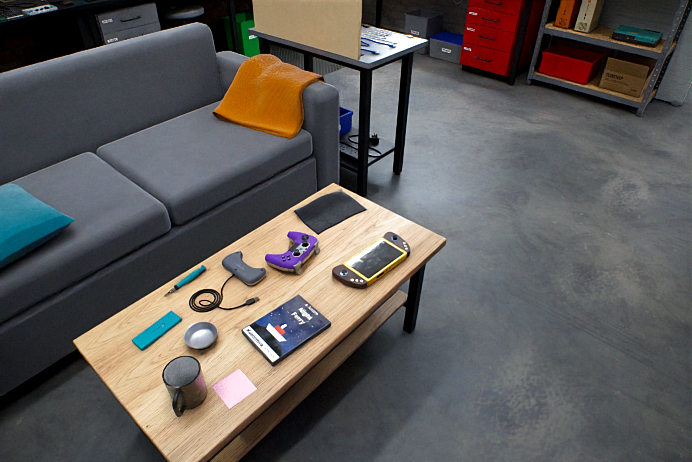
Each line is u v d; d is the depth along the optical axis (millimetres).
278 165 1952
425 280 1966
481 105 3390
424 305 1856
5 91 1649
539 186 2541
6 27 2590
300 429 1445
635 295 1896
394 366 1630
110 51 1899
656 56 3029
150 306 1251
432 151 2841
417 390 1555
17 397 1515
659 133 3073
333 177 2247
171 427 980
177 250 1720
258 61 2137
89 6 2820
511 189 2516
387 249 1403
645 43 3100
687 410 1483
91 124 1927
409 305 1659
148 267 1649
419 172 2648
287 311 1221
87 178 1731
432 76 3847
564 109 3355
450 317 1807
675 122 3215
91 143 1956
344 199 1638
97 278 1508
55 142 1844
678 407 1493
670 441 1402
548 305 1855
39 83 1724
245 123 2056
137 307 1247
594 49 3659
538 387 1561
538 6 3592
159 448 944
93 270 1493
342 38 1952
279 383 1068
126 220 1532
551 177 2616
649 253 2104
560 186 2543
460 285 1943
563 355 1664
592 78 3567
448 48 4447
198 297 1278
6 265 1352
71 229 1488
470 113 3279
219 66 2300
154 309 1242
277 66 2111
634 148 2899
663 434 1420
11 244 1306
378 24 4937
